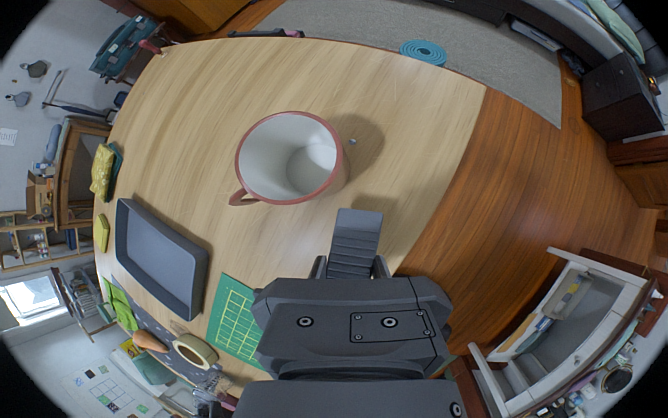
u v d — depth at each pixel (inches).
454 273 35.24
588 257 24.51
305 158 8.86
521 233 32.34
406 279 4.41
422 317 3.14
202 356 9.85
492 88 31.60
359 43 35.87
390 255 8.68
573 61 21.77
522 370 20.45
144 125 11.24
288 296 3.93
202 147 10.09
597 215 26.70
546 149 30.09
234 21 41.60
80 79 20.52
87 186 43.51
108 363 26.74
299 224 9.29
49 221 21.38
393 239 8.63
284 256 9.49
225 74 9.76
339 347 2.56
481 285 34.18
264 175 7.12
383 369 1.99
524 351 23.26
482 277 34.14
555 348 17.57
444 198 35.19
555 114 28.31
